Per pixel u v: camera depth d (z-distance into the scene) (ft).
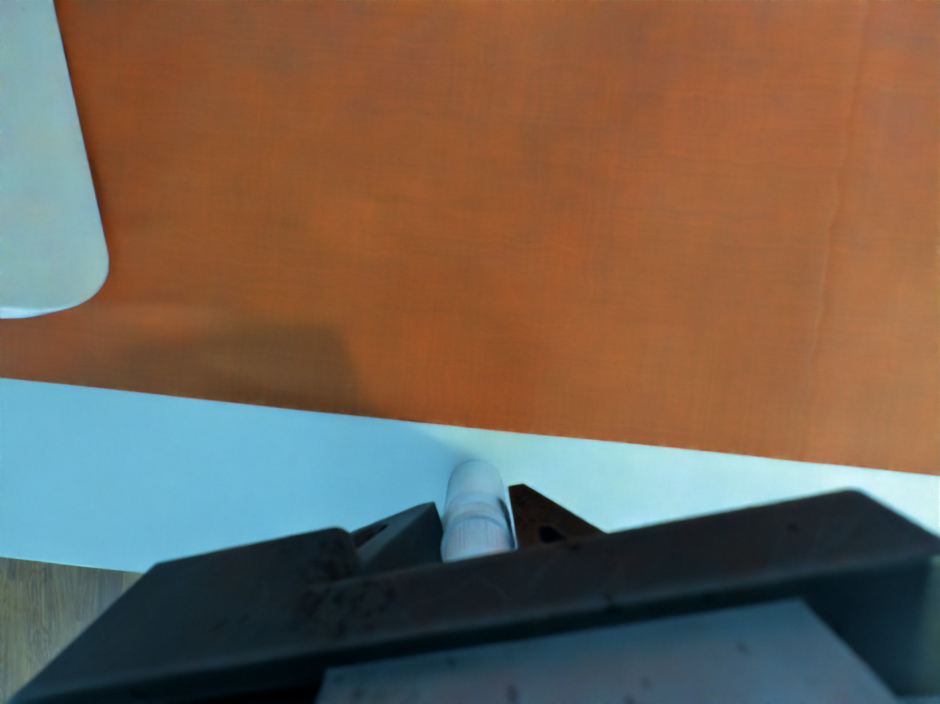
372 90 0.337
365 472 0.356
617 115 0.331
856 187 0.325
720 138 0.329
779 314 0.334
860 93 0.320
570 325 0.341
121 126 0.346
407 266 0.343
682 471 0.346
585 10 0.328
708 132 0.329
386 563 0.176
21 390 0.364
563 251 0.338
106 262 0.339
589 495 0.350
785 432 0.336
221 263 0.349
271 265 0.347
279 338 0.350
